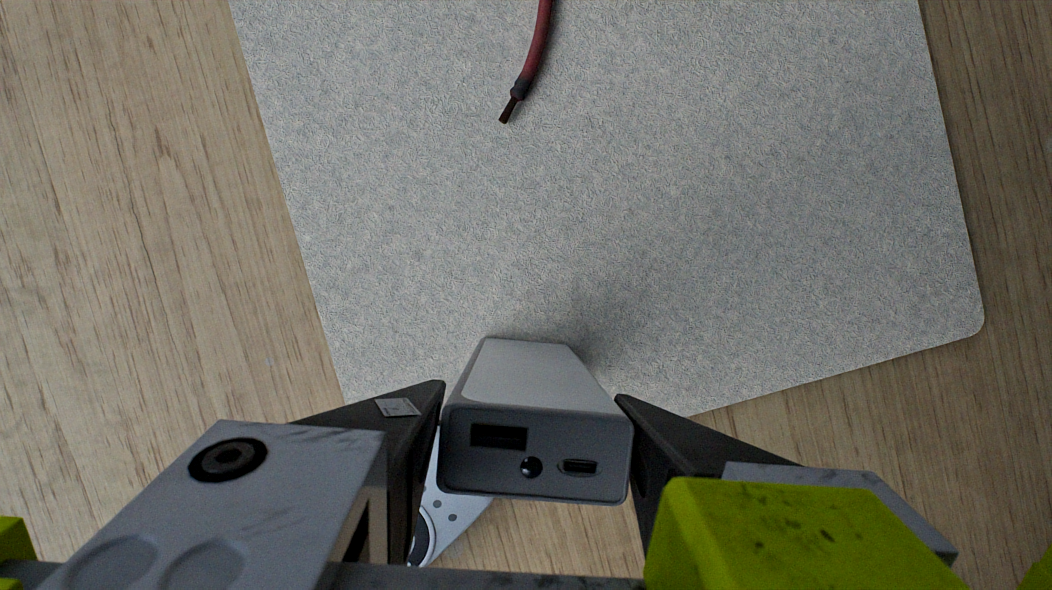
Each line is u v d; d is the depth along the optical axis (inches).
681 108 8.16
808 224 8.35
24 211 7.96
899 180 8.38
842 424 8.73
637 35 8.07
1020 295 8.74
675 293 8.32
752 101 8.20
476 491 3.95
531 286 8.21
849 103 8.27
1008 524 8.96
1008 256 8.70
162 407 8.22
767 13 8.14
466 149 8.05
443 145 8.03
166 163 8.02
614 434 3.97
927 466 8.84
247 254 8.15
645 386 8.38
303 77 7.88
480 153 8.06
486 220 8.12
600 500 3.99
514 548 8.59
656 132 8.16
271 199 8.12
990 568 8.99
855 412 8.73
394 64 7.93
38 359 8.09
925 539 2.12
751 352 8.42
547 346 7.75
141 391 8.19
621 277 8.26
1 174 7.92
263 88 7.87
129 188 8.02
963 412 8.81
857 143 8.31
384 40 7.91
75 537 8.27
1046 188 8.66
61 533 8.26
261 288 8.19
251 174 8.09
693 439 3.66
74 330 8.10
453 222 8.10
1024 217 8.67
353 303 8.10
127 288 8.10
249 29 7.81
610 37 8.05
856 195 8.36
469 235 8.12
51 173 7.95
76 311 8.08
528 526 8.58
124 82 7.93
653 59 8.10
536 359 6.38
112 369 8.15
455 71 7.98
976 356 8.77
